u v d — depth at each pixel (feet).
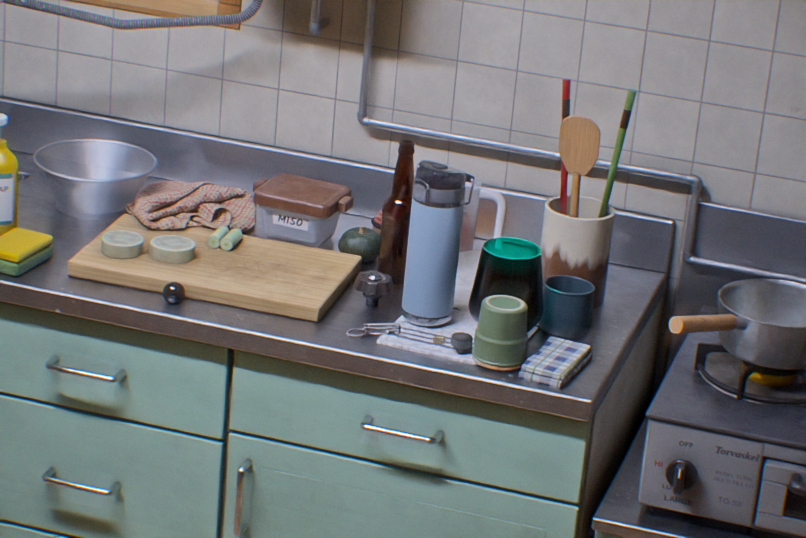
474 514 11.740
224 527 12.206
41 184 13.394
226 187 13.089
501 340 11.431
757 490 11.309
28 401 12.314
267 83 13.300
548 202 12.317
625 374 12.130
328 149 13.324
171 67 13.443
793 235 12.640
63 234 12.703
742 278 12.807
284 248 12.546
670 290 12.998
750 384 11.734
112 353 12.054
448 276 11.798
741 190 12.685
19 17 13.624
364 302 12.174
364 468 11.842
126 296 11.978
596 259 12.228
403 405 11.657
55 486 12.431
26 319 12.138
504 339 11.430
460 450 11.647
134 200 13.061
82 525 12.463
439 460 11.701
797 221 12.608
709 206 12.725
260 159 13.418
